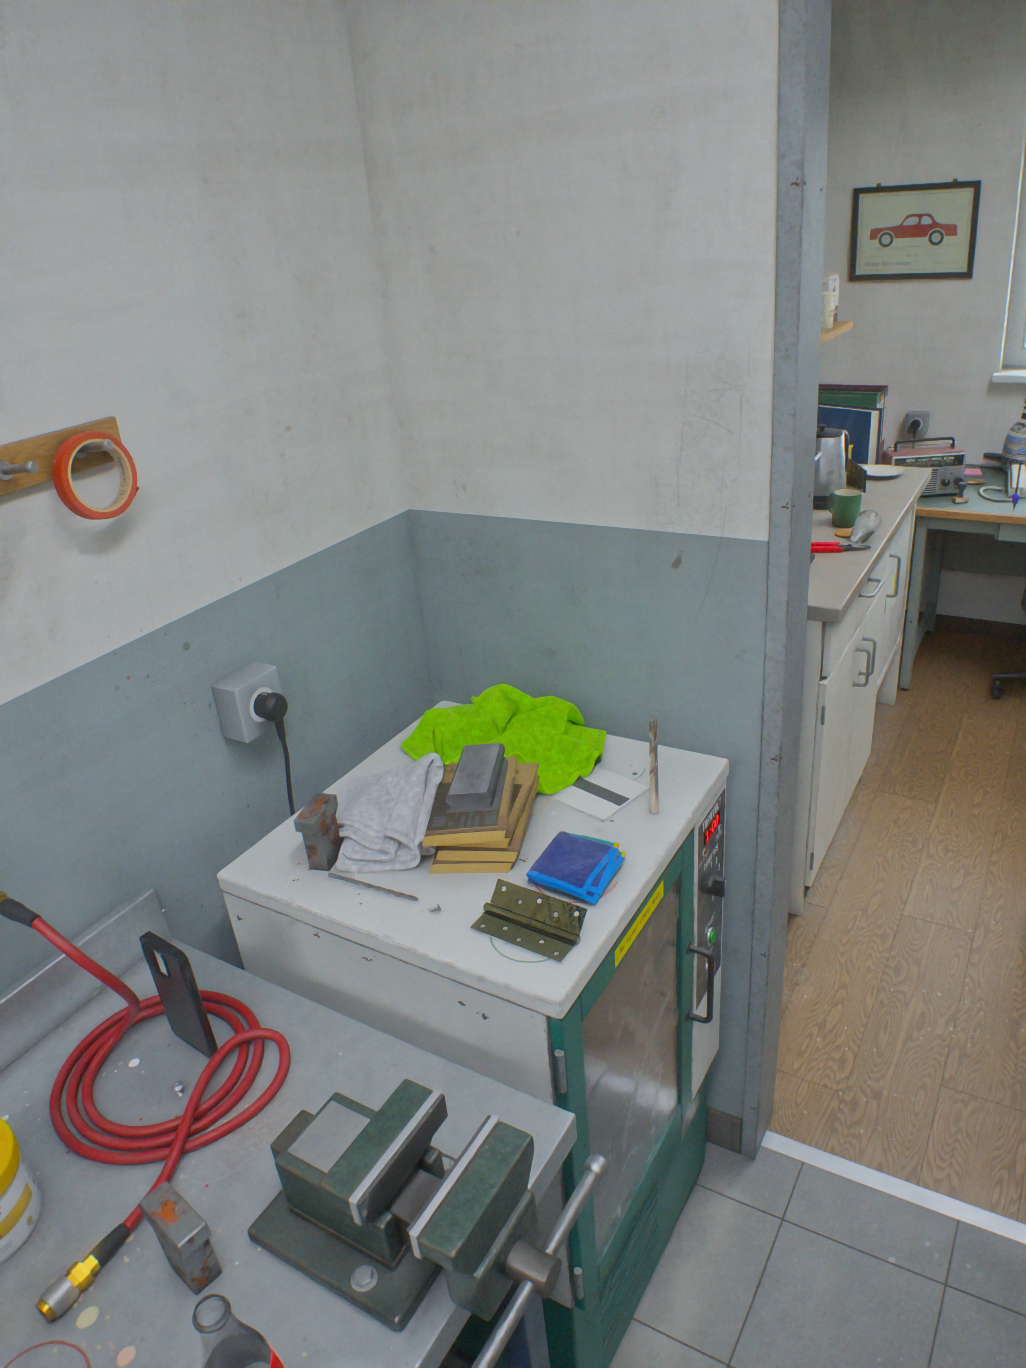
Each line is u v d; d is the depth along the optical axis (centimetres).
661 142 114.6
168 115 107.1
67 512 105.2
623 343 128.5
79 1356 75.7
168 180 108.8
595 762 141.8
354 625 152.9
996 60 308.6
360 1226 78.5
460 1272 69.9
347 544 148.2
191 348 116.1
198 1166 92.4
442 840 117.5
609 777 137.1
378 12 125.5
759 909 157.1
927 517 324.8
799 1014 218.2
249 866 124.9
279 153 122.6
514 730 142.1
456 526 156.8
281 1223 84.3
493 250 132.3
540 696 163.1
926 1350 148.7
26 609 102.7
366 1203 73.6
